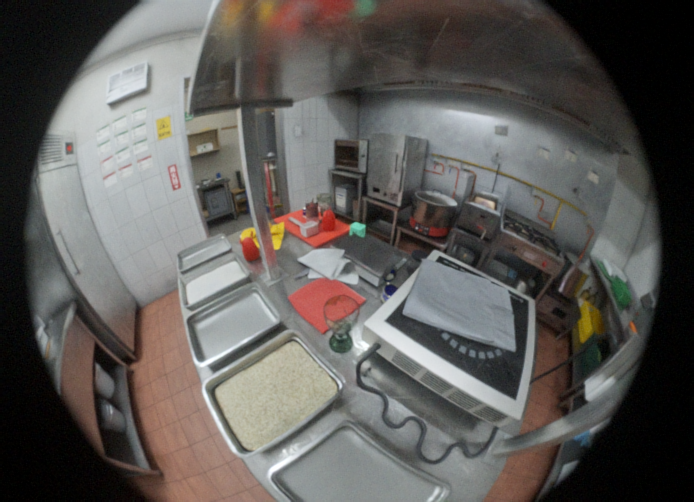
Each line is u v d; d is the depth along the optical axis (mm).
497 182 1487
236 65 132
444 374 262
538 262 993
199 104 236
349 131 2396
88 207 546
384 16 65
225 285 582
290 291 606
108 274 754
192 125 2005
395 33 89
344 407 313
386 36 97
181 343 1056
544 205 1153
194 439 492
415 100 1714
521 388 190
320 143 2174
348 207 2642
